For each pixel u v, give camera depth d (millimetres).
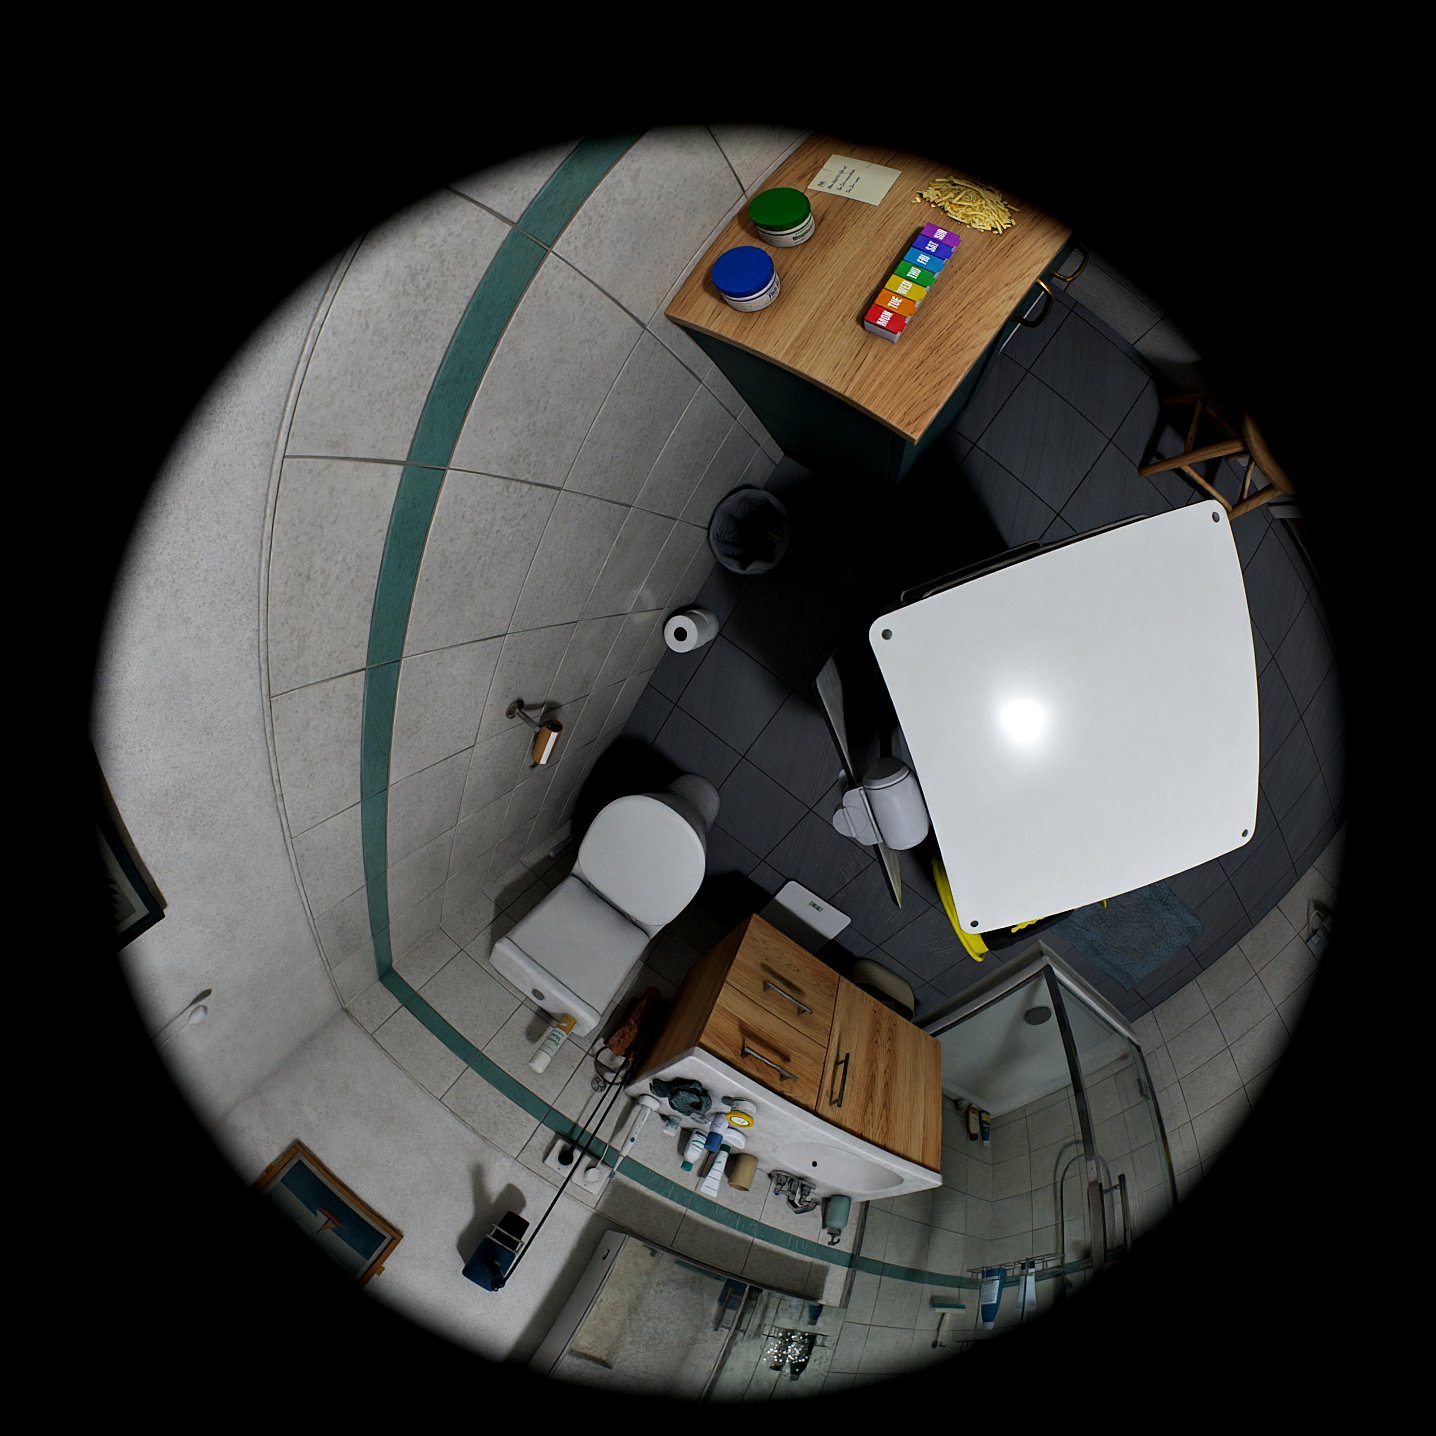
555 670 891
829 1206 1018
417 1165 672
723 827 1655
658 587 1059
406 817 706
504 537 511
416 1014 951
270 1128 494
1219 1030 894
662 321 422
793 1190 1009
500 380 329
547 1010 1152
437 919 1121
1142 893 1163
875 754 792
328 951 657
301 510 247
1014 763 425
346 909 660
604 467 576
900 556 1112
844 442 618
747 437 860
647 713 1577
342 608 356
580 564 710
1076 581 337
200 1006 320
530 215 188
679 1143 1064
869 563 1148
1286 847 850
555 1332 464
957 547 1048
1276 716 773
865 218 280
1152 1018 1253
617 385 464
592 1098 1053
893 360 363
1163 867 391
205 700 252
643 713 1583
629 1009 1303
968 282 286
